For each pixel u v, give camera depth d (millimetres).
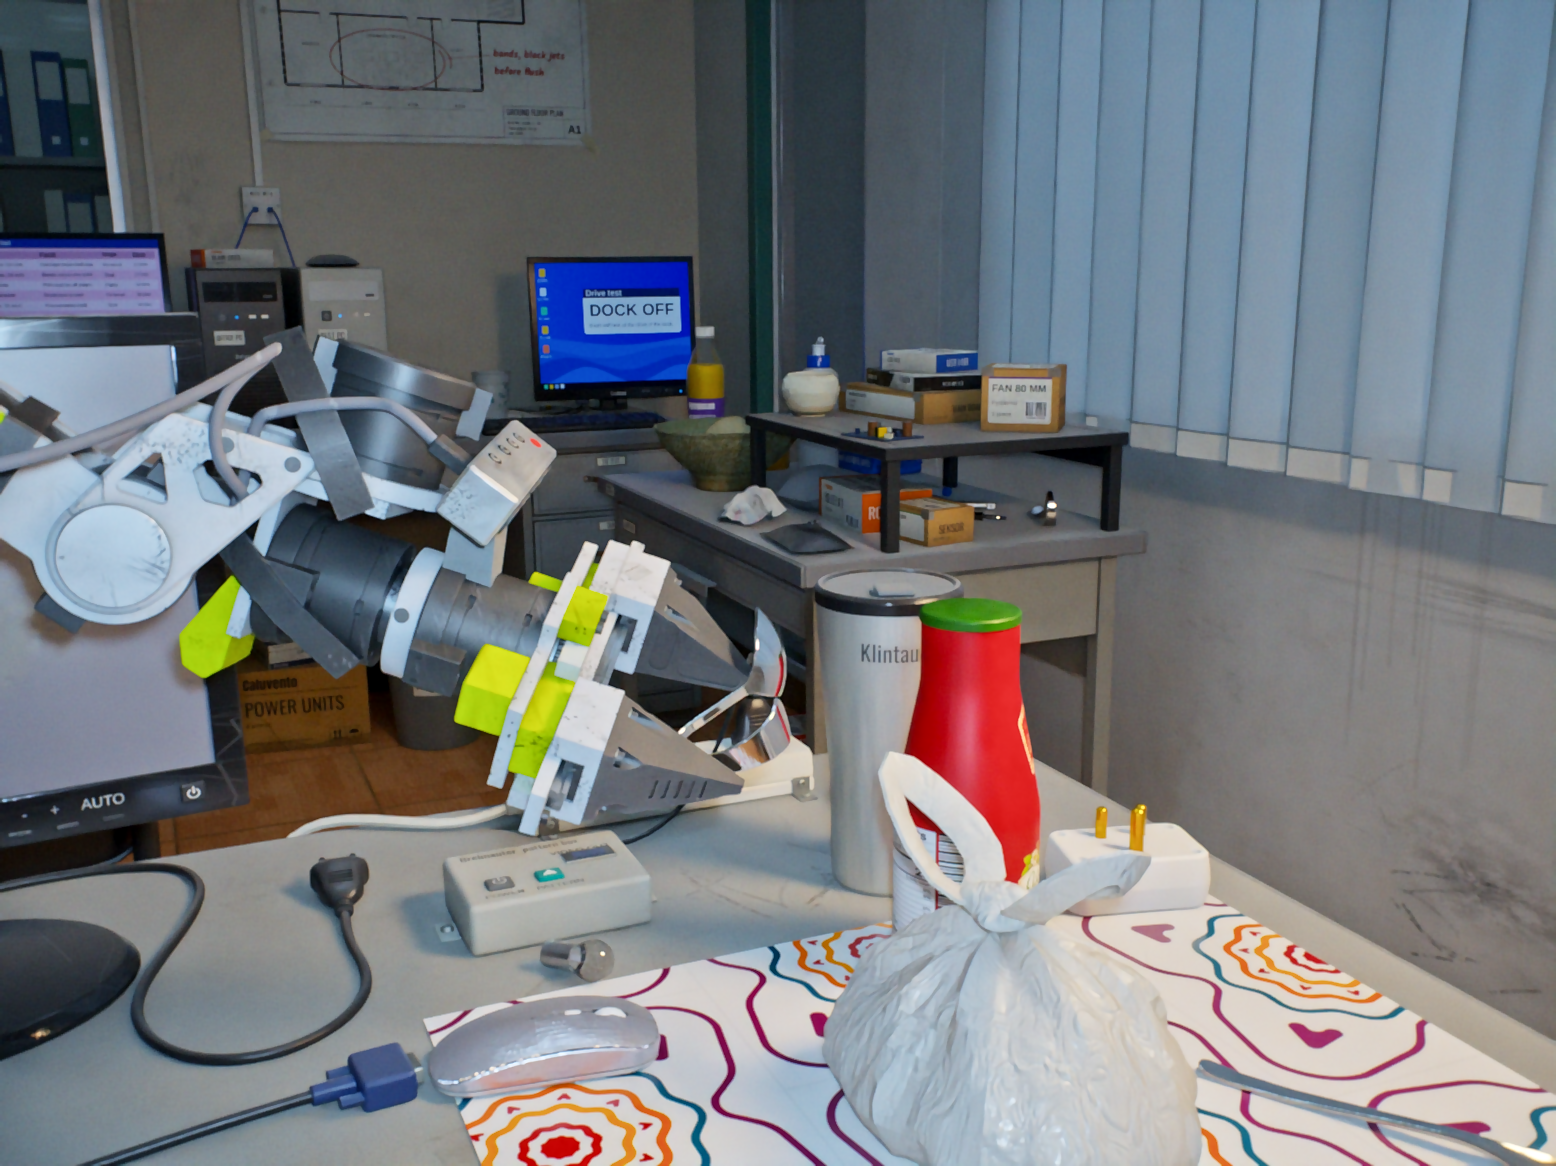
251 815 3100
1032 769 790
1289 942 855
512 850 916
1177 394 2183
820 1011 780
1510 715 1787
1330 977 814
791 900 916
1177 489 2311
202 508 585
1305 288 1916
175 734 807
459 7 3721
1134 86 2202
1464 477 1721
